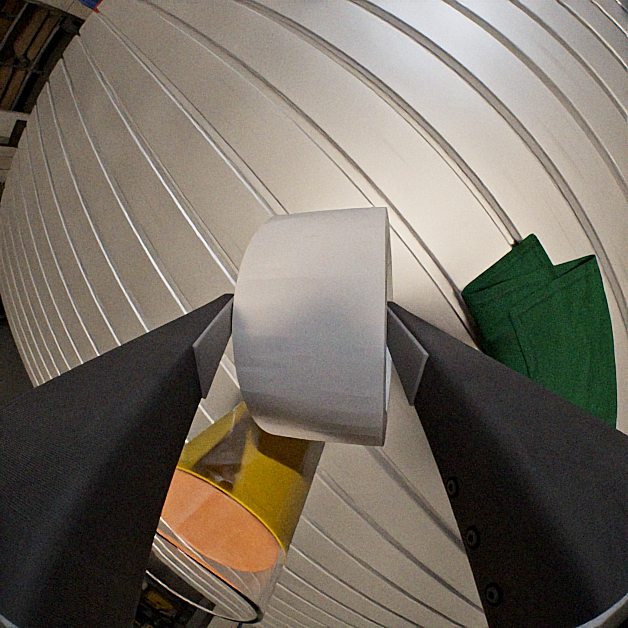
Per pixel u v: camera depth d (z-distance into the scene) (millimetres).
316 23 144
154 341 57
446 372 55
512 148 136
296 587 289
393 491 209
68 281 275
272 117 172
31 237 300
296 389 88
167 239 215
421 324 80
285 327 85
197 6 158
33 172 285
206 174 194
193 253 211
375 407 83
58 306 295
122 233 230
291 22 150
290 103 170
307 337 83
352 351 80
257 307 88
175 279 221
